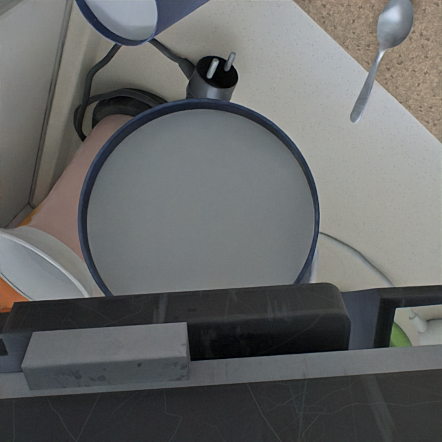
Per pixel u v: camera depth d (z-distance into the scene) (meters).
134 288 0.134
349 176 0.462
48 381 0.073
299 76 0.412
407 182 0.438
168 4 0.289
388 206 0.466
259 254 0.134
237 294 0.082
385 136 0.415
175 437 0.067
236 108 0.133
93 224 0.137
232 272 0.134
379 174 0.445
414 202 0.450
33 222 0.437
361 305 0.099
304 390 0.072
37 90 0.478
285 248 0.134
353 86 0.396
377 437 0.065
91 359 0.072
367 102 0.395
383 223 0.484
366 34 0.358
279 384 0.073
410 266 0.509
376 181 0.452
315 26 0.375
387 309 0.089
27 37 0.393
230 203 0.137
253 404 0.070
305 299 0.081
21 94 0.452
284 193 0.137
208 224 0.136
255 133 0.140
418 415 0.068
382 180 0.448
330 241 0.526
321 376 0.074
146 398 0.072
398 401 0.070
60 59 0.480
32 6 0.370
